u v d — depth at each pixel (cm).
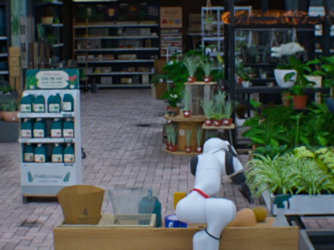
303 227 553.7
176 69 1570.5
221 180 882.7
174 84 1609.5
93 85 2021.8
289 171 548.9
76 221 331.8
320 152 598.8
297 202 494.6
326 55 1030.1
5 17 1417.1
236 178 377.1
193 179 891.1
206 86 1066.5
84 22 2151.1
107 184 870.4
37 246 625.6
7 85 1374.4
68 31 2075.8
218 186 316.9
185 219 308.3
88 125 1383.7
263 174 537.4
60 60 1978.0
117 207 759.9
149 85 2120.1
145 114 1539.4
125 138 1220.6
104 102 1787.4
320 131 762.8
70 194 344.2
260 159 588.2
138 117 1490.3
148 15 2138.2
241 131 1059.3
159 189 840.4
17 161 1024.6
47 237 652.3
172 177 905.1
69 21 2092.7
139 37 2103.4
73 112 778.3
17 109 1340.0
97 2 2140.2
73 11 2148.3
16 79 1332.7
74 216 331.2
